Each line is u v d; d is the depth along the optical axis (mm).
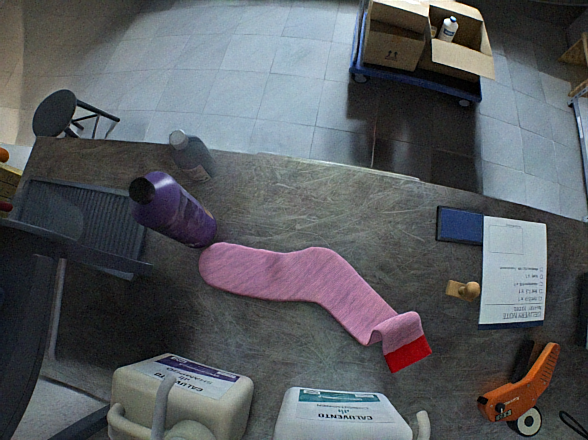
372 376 579
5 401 271
